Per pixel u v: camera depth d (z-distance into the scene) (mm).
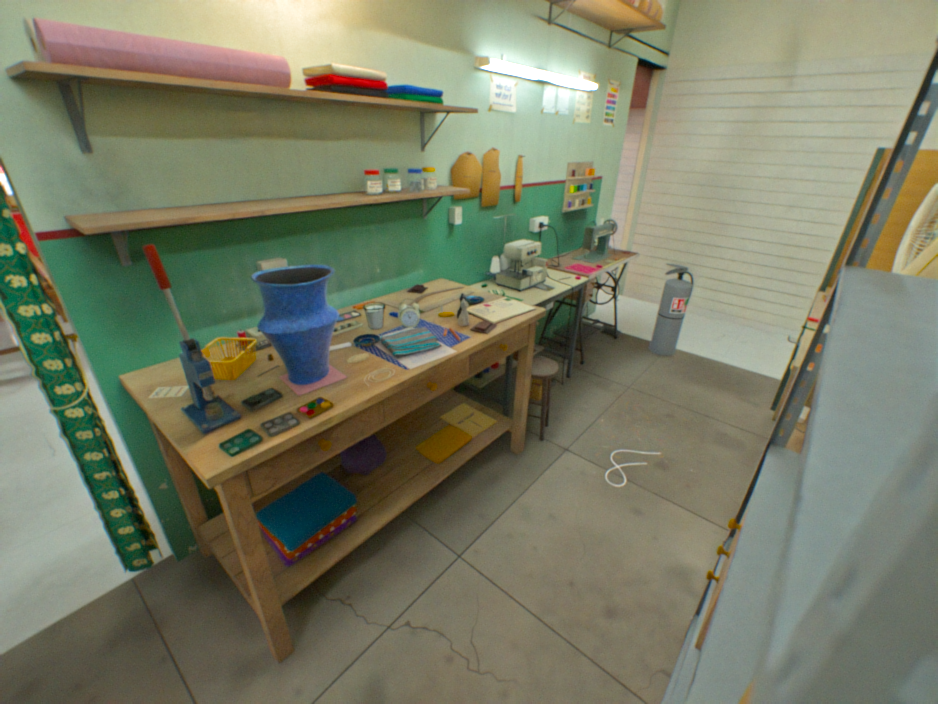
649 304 4630
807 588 245
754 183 3738
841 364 500
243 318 1624
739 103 3623
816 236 3586
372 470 1959
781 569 271
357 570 1715
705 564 1787
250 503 1127
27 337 1205
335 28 1556
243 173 1470
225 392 1303
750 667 652
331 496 1672
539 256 3174
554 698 1343
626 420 2692
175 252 1388
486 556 1790
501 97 2333
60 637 1459
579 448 2434
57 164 1123
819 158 3414
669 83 3898
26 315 1180
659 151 4134
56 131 1104
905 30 2928
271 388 1311
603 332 3884
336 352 1561
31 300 1167
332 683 1364
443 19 1897
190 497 1614
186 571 1689
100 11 1098
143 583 1639
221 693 1328
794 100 3396
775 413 2712
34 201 1112
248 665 1400
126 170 1233
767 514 923
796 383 1064
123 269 1298
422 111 1908
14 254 1113
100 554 1744
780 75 3400
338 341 1643
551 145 2847
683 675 967
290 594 1435
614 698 1347
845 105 3223
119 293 1309
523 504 2050
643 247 4534
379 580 1679
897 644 115
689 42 3714
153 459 1533
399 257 2128
